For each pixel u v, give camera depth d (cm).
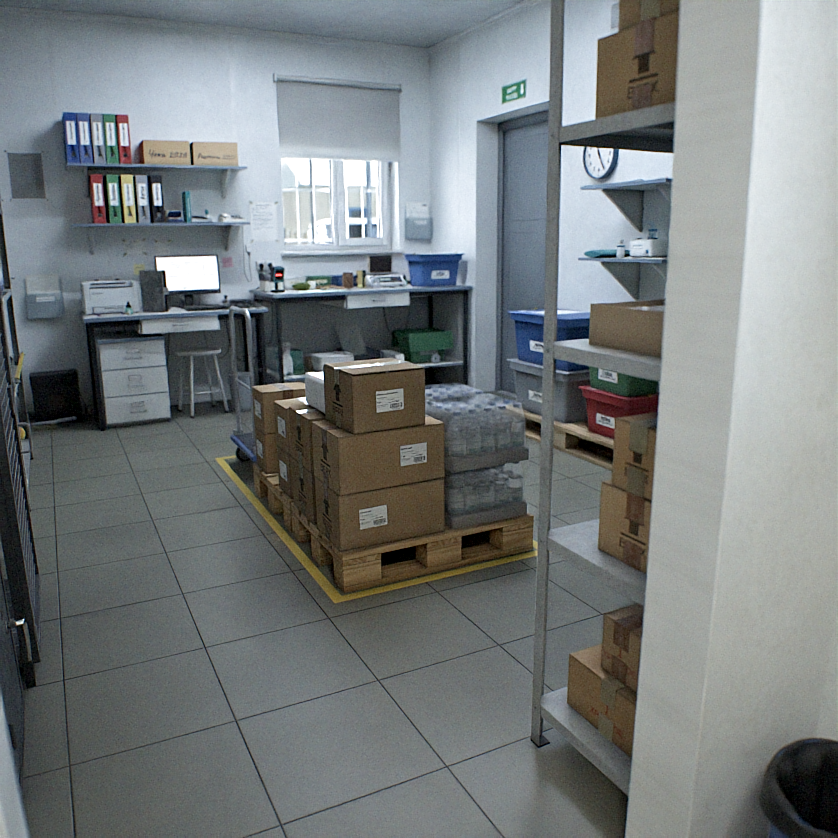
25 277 498.5
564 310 462.0
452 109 574.9
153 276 492.4
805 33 98.9
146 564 280.6
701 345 110.4
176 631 231.4
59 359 519.1
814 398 115.6
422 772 168.3
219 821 153.5
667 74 123.6
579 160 448.8
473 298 580.2
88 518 328.4
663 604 123.9
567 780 164.9
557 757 172.6
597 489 361.1
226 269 559.6
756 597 119.3
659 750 128.6
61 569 276.1
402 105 595.7
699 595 116.3
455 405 282.4
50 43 475.5
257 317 516.9
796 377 112.5
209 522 323.2
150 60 505.6
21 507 222.6
